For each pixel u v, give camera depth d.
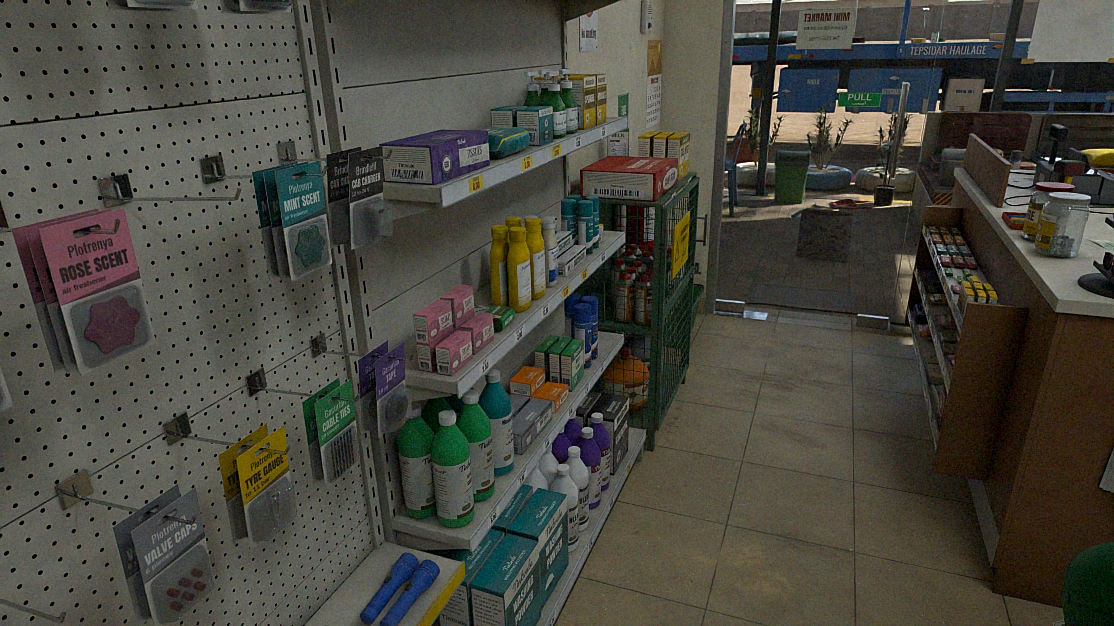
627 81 3.143
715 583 2.096
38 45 0.786
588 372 2.261
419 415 1.520
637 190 2.430
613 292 2.828
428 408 1.606
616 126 2.161
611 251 2.270
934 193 5.167
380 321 1.471
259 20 1.076
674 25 3.623
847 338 3.749
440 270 1.681
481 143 1.397
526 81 2.012
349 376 1.387
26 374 0.815
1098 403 1.756
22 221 0.792
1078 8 3.048
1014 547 1.964
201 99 0.995
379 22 1.351
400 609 1.341
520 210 2.078
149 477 0.987
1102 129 5.652
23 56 0.773
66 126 0.825
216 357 1.074
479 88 1.755
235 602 1.172
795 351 3.611
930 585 2.069
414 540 1.598
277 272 1.014
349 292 1.346
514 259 1.658
